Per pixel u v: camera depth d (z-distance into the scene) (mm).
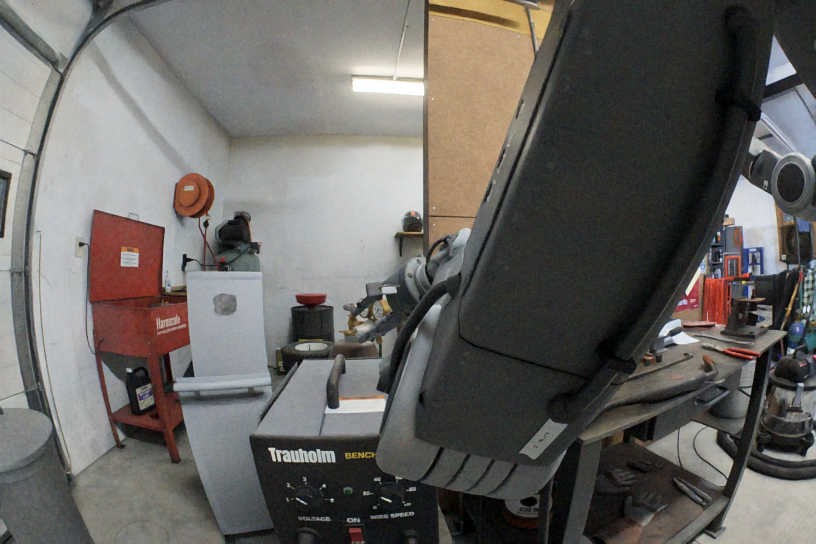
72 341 825
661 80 58
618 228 73
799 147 2344
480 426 104
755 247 3855
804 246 2944
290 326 3181
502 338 88
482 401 99
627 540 602
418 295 477
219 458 751
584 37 58
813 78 71
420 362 125
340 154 3399
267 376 897
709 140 61
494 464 116
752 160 354
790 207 270
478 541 610
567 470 427
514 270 80
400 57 2081
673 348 713
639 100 61
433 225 1138
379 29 1742
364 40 1843
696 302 1529
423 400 112
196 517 768
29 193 514
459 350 93
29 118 395
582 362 89
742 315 727
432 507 409
